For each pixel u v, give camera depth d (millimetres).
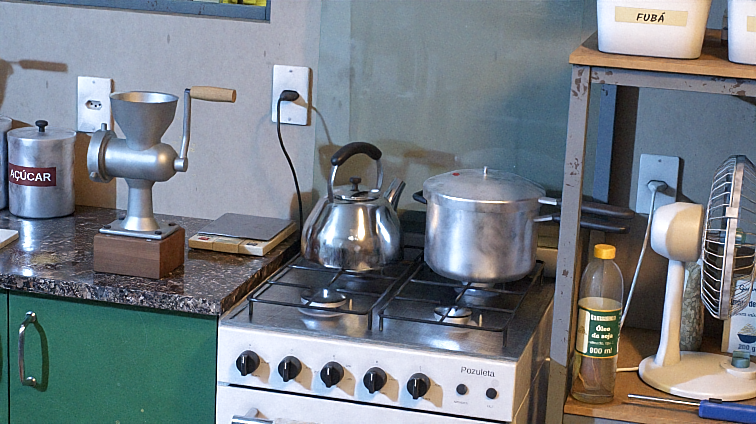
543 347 2950
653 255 3154
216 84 3305
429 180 2992
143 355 2932
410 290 3008
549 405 2747
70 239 3167
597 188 3109
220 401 2781
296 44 3242
